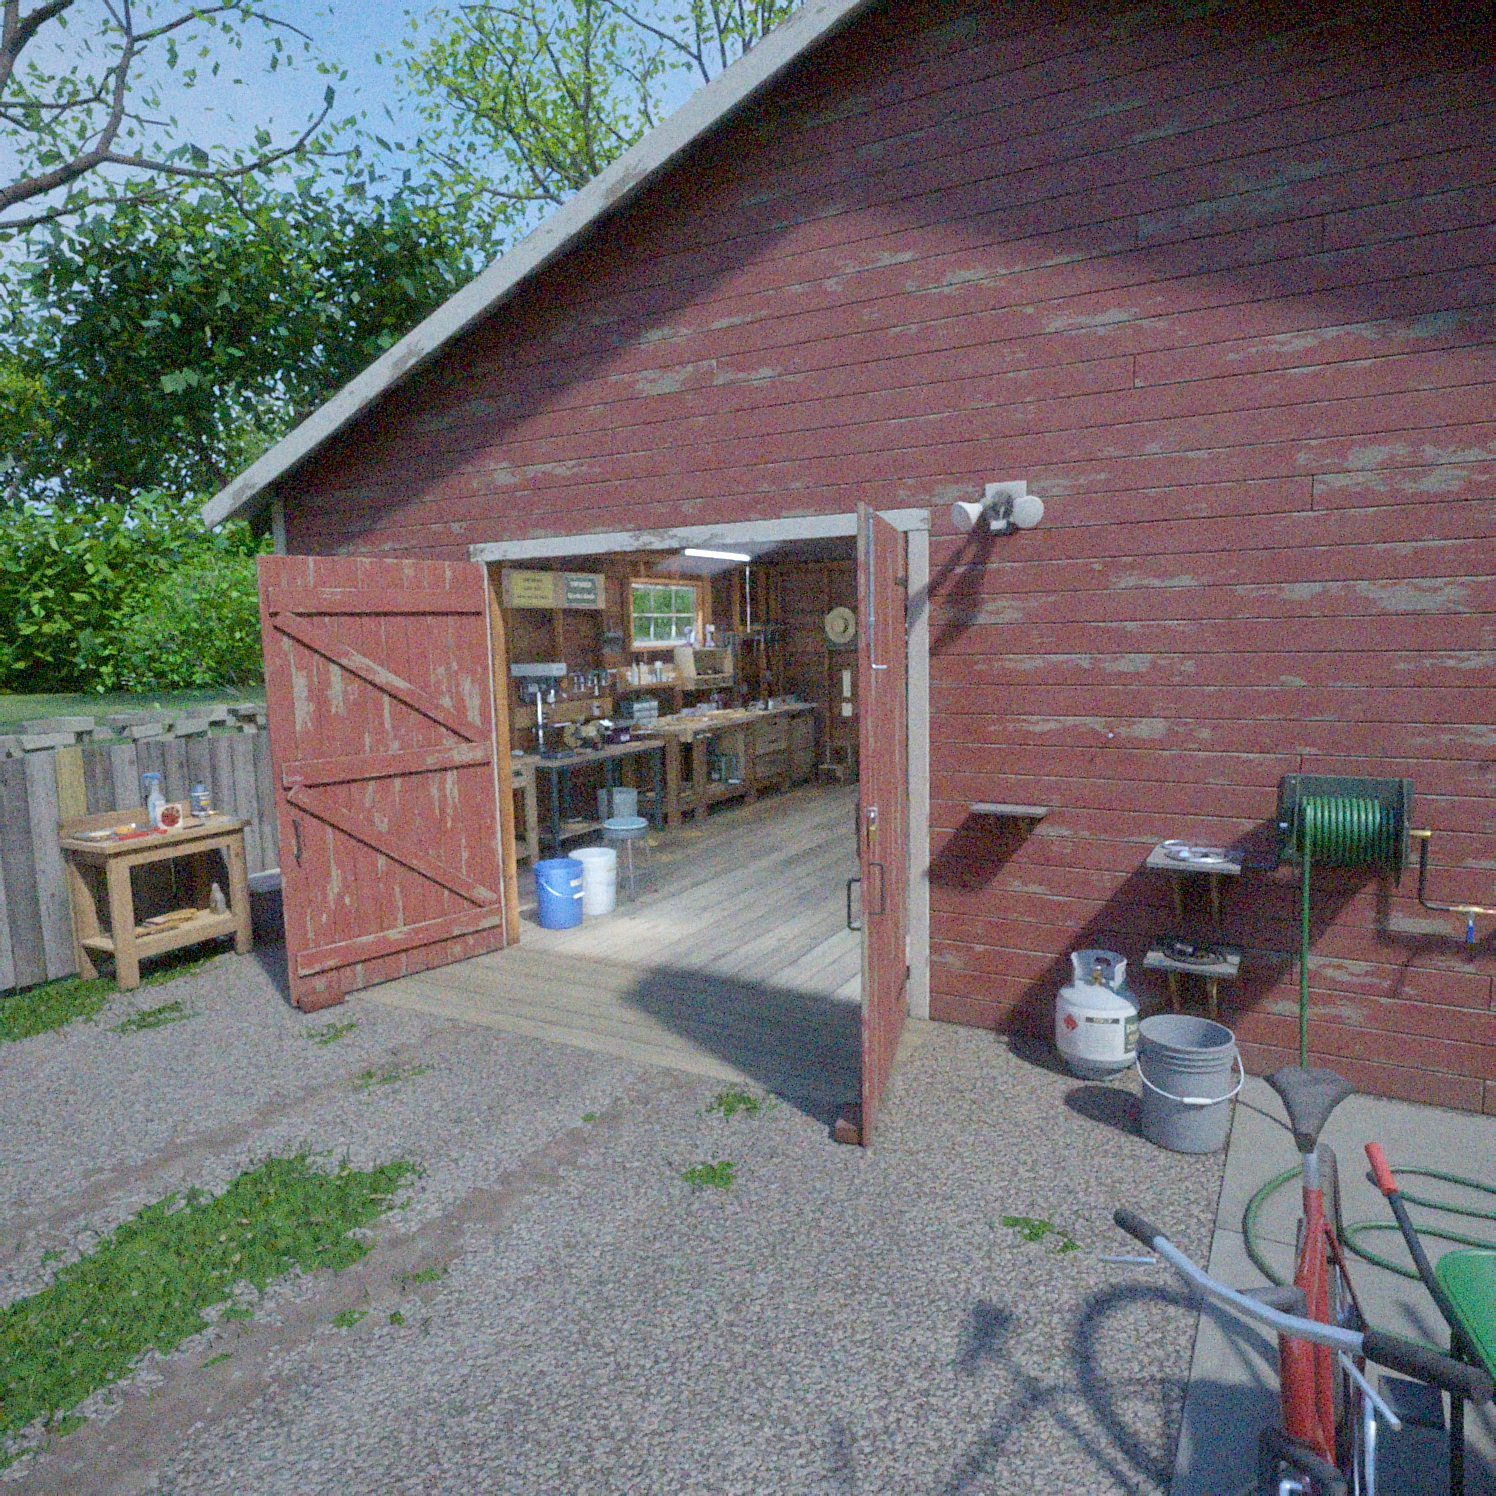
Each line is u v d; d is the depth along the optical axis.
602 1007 4.822
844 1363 2.459
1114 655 4.019
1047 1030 4.326
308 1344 2.565
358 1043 4.468
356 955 5.078
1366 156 3.441
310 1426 2.298
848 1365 2.450
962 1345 2.510
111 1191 3.303
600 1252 2.918
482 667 5.518
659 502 4.958
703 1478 2.133
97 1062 4.334
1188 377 3.778
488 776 5.591
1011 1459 2.165
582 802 9.053
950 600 4.312
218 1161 3.474
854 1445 2.210
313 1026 4.682
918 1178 3.275
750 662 11.639
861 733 3.290
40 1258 2.954
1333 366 3.556
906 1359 2.469
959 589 4.288
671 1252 2.911
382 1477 2.153
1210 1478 2.093
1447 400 3.411
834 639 11.598
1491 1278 1.872
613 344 4.974
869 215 4.287
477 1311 2.679
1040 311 4.002
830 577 11.686
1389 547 3.538
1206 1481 2.086
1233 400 3.716
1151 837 4.031
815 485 4.548
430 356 5.509
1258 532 3.727
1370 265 3.471
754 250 4.558
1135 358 3.857
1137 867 4.070
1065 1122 3.617
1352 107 3.444
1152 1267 2.797
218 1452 2.232
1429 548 3.483
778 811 9.919
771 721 10.661
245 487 6.007
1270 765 3.797
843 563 11.491
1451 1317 1.955
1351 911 3.724
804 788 11.310
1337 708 3.671
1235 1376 2.374
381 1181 3.329
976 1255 2.865
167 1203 3.227
